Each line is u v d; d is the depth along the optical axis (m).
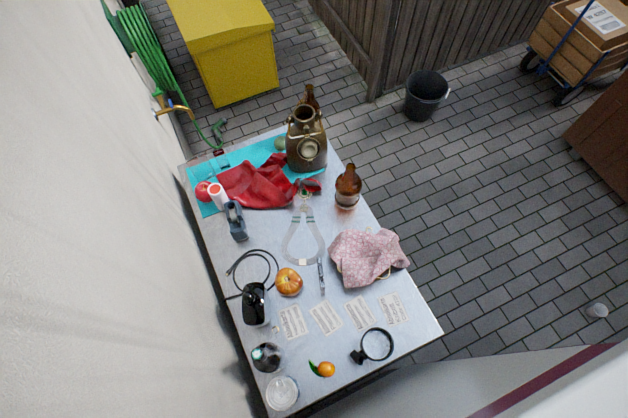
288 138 1.187
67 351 0.356
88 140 0.665
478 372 0.684
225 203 1.216
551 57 2.333
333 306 1.147
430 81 2.474
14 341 0.297
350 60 2.708
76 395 0.341
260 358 0.806
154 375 0.515
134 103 1.264
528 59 2.592
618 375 0.264
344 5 2.438
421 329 1.115
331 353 1.088
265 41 2.274
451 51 2.543
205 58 2.191
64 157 0.536
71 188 0.515
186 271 0.954
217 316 1.084
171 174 1.372
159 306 0.652
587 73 2.252
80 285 0.429
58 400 0.316
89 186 0.580
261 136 1.429
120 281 0.540
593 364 0.282
